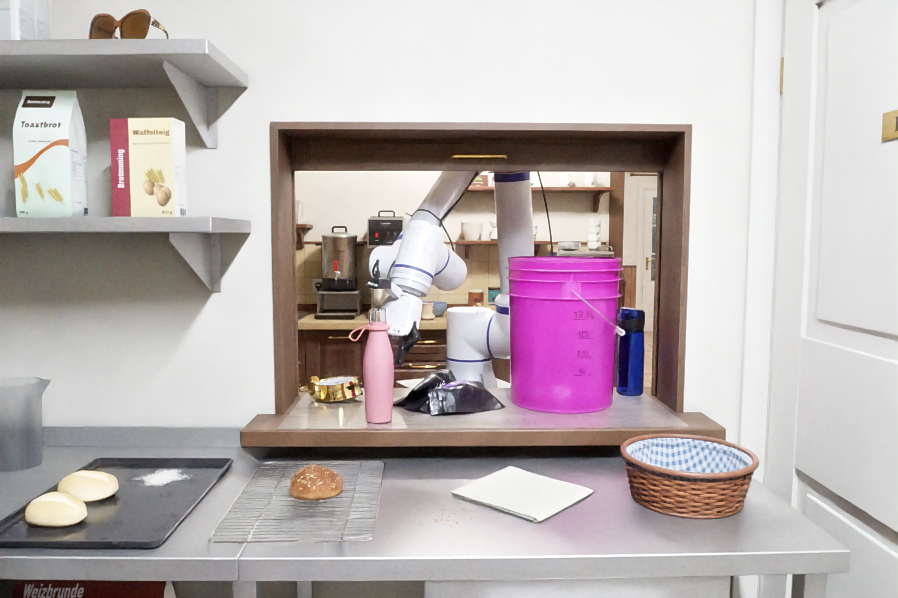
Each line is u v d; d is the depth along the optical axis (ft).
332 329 12.750
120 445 5.457
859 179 4.333
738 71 5.348
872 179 4.201
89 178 5.316
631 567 3.626
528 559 3.609
